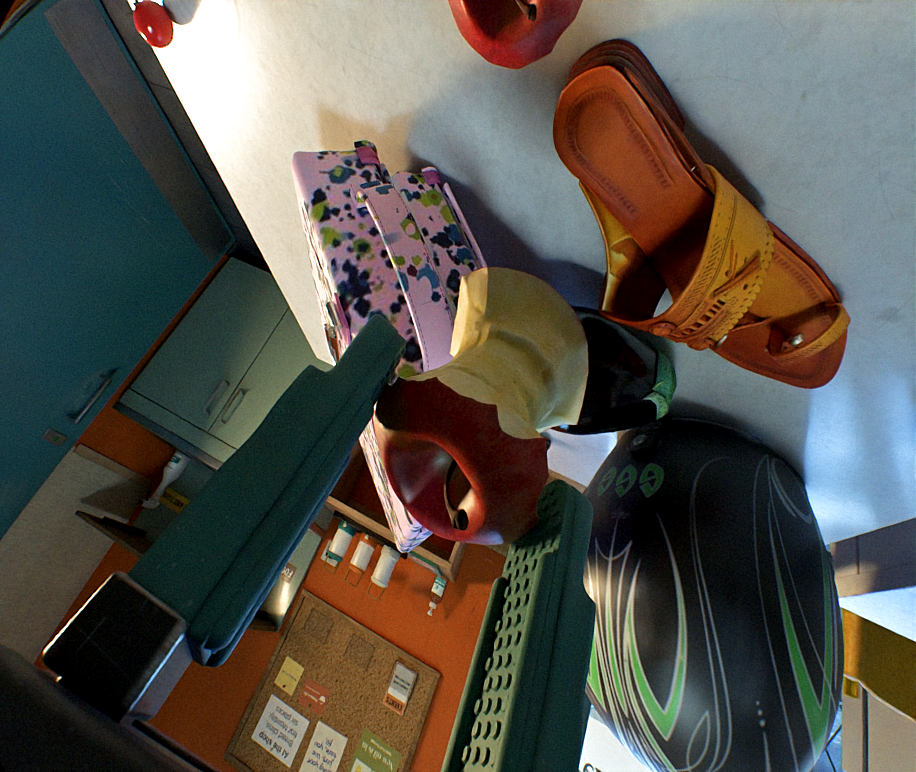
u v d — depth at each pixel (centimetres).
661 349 35.5
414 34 25.0
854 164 20.3
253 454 7.2
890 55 16.9
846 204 21.7
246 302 201.4
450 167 31.1
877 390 29.0
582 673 8.7
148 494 197.9
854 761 90.2
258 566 6.5
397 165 33.2
